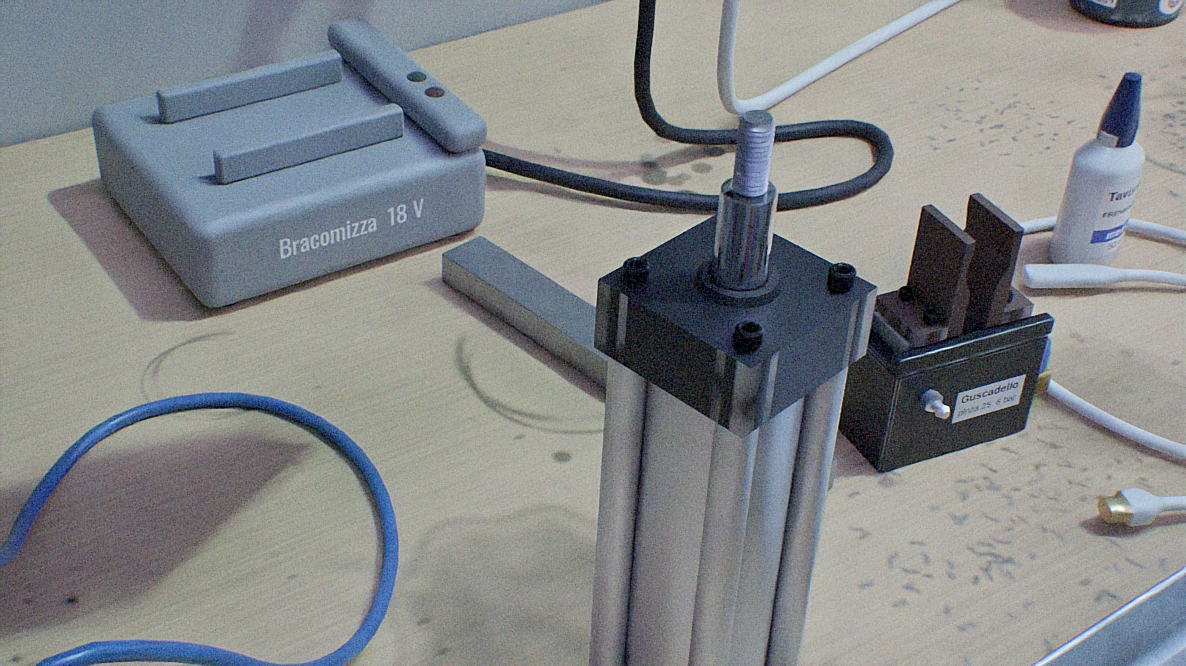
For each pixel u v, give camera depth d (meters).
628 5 1.048
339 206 0.765
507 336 0.760
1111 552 0.663
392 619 0.615
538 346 0.755
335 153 0.785
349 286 0.786
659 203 0.849
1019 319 0.685
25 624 0.607
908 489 0.687
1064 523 0.675
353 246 0.782
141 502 0.660
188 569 0.632
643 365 0.466
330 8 0.942
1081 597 0.641
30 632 0.604
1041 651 0.618
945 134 0.931
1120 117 0.782
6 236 0.806
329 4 0.940
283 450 0.689
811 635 0.618
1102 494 0.690
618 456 0.497
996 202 0.874
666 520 0.496
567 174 0.854
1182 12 1.067
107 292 0.773
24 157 0.865
